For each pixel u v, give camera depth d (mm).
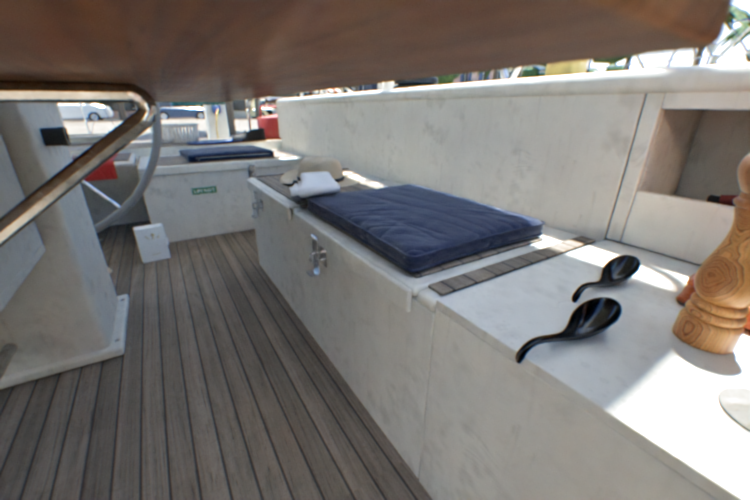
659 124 635
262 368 954
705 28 100
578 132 744
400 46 122
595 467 332
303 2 74
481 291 521
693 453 270
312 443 738
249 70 196
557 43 112
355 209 789
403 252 575
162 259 1648
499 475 457
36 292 848
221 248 1786
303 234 958
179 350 1021
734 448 274
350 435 758
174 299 1299
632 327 434
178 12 81
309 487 650
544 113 800
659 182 727
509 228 693
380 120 1379
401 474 675
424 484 645
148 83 285
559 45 115
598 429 322
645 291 524
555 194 818
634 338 413
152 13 82
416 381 594
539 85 785
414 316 557
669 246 644
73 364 930
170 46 124
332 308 879
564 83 737
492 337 418
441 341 508
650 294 515
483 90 918
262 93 437
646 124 636
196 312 1216
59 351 918
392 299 580
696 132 748
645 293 518
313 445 734
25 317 852
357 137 1562
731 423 297
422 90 1122
